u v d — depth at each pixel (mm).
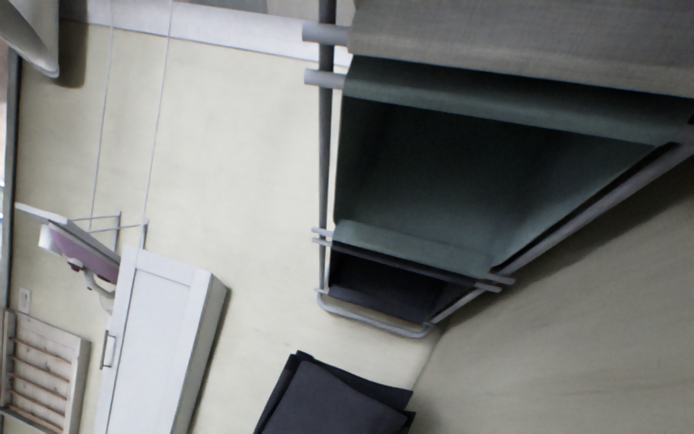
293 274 817
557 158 360
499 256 408
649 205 291
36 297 1085
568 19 178
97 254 785
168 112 812
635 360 242
